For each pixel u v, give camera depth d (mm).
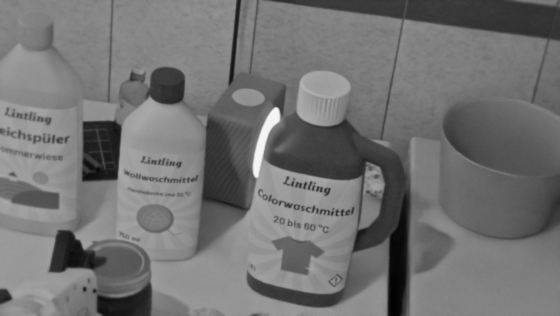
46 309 1074
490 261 1579
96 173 1635
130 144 1422
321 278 1445
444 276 1546
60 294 1118
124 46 1816
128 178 1447
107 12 1788
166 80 1386
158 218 1473
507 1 1725
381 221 1423
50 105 1420
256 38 1791
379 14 1753
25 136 1445
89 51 1826
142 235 1488
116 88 1857
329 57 1798
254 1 1759
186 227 1486
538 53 1767
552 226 1653
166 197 1456
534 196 1570
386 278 1533
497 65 1783
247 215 1602
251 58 1810
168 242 1494
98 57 1830
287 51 1799
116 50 1821
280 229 1414
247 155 1556
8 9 1798
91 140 1694
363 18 1759
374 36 1774
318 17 1764
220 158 1572
